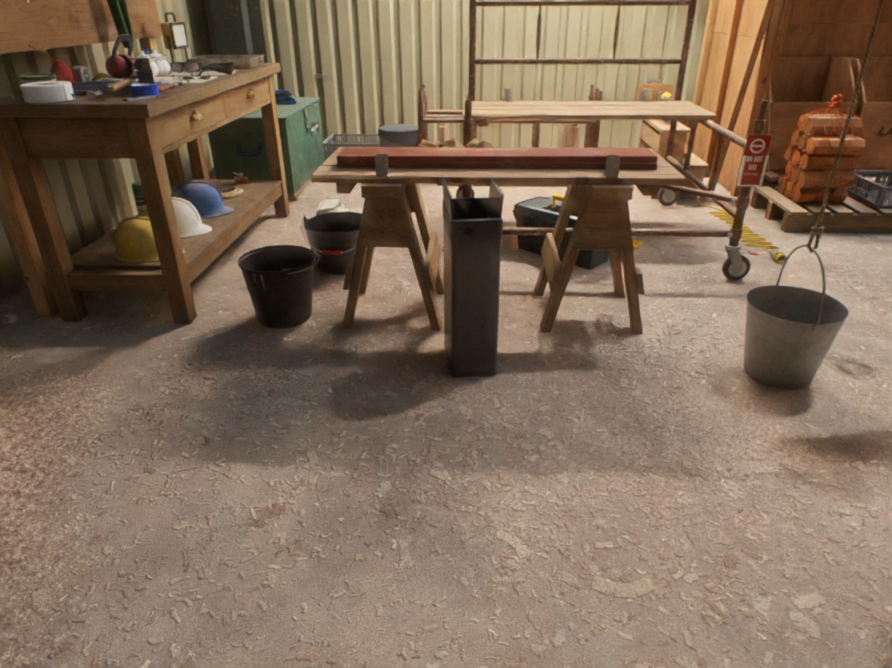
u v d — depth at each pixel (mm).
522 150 2356
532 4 3522
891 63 4703
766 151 2658
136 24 3199
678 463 1792
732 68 4259
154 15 3373
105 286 2533
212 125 2774
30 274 2554
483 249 1990
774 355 2079
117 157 2282
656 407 2038
